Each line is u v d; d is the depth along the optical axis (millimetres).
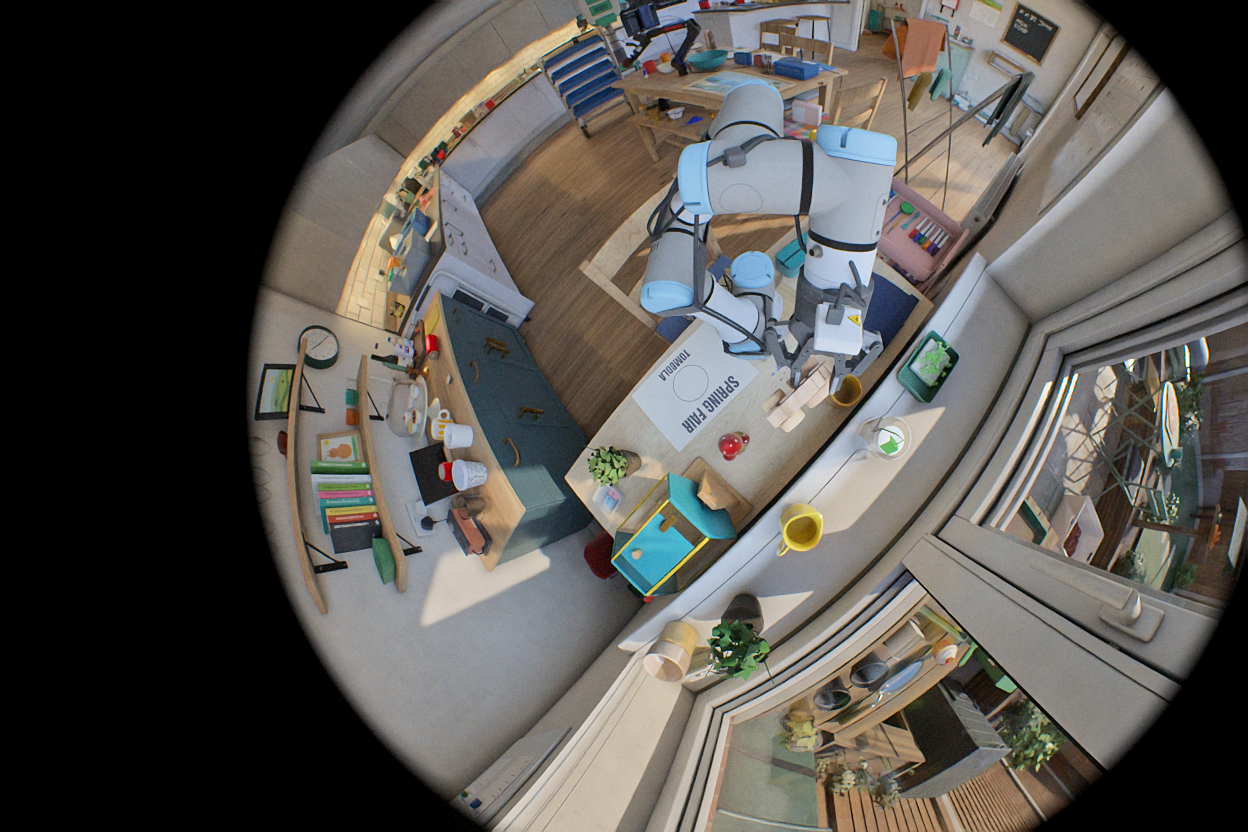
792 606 449
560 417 1284
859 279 217
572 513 1027
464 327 948
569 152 1940
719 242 1596
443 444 701
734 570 466
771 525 473
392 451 494
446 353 753
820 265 224
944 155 1613
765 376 738
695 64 898
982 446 420
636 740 230
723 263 1054
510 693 313
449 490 616
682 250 339
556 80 1110
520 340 1462
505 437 811
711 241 983
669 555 479
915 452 470
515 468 755
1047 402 344
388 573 209
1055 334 380
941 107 1730
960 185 1561
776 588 457
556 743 147
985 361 479
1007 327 483
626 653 450
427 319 810
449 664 223
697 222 238
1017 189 658
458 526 552
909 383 484
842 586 448
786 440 715
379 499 276
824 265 221
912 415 479
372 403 427
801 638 411
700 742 265
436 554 466
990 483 350
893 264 1050
